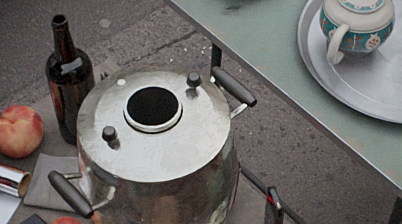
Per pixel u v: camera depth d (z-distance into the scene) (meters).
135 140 1.085
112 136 1.069
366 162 1.340
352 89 1.419
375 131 1.370
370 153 1.344
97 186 1.114
